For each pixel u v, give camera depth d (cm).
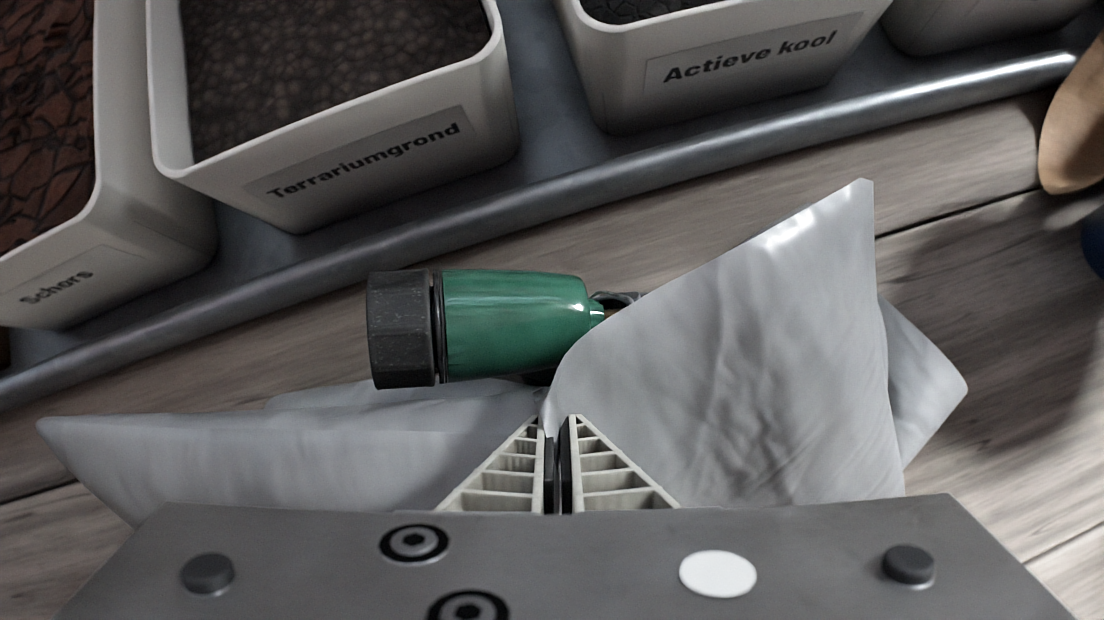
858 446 21.0
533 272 20.1
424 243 30.7
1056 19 30.6
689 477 19.1
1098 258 30.0
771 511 8.0
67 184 26.2
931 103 30.6
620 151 33.3
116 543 32.4
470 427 16.4
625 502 11.3
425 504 16.3
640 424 17.2
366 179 29.4
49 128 26.8
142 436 17.2
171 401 33.5
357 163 27.4
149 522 7.4
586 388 16.1
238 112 25.9
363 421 16.9
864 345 18.8
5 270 24.0
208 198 33.6
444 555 7.1
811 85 32.2
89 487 17.7
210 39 26.6
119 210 24.8
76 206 26.1
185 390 33.5
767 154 32.1
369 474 16.4
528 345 19.2
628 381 16.4
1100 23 32.8
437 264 33.5
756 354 16.9
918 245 32.0
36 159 26.8
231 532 7.4
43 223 25.8
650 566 6.9
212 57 26.3
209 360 33.6
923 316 31.4
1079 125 31.9
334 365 33.1
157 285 33.0
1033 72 29.7
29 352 34.2
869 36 33.5
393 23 25.8
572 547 7.3
